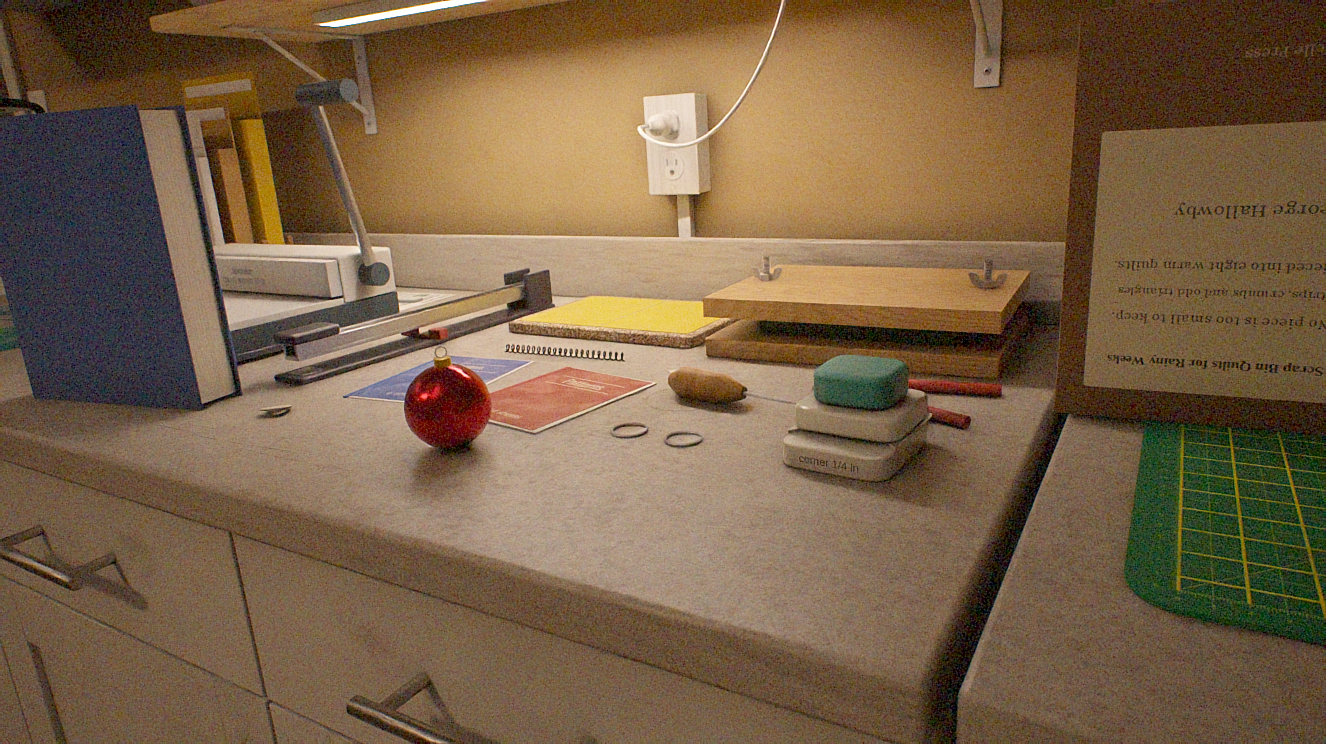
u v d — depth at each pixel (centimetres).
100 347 73.6
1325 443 50.1
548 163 113.5
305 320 92.4
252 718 65.9
